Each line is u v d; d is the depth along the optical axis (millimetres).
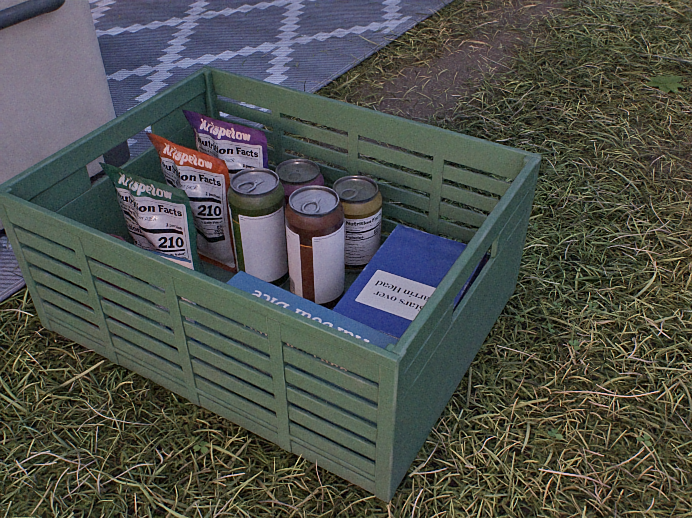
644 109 1221
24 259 758
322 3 1657
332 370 583
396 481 650
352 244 864
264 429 699
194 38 1500
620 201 1038
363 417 646
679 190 1059
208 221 870
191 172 852
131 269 655
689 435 718
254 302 581
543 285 895
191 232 808
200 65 1397
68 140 998
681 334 822
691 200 1039
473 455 696
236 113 949
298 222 757
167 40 1493
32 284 781
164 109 881
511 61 1413
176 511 654
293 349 598
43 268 749
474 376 779
